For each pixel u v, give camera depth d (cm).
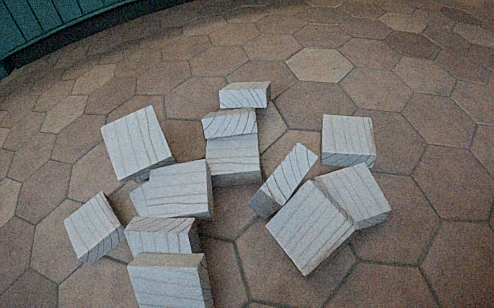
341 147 43.0
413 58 63.1
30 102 75.2
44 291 35.2
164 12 104.1
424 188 39.8
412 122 49.1
